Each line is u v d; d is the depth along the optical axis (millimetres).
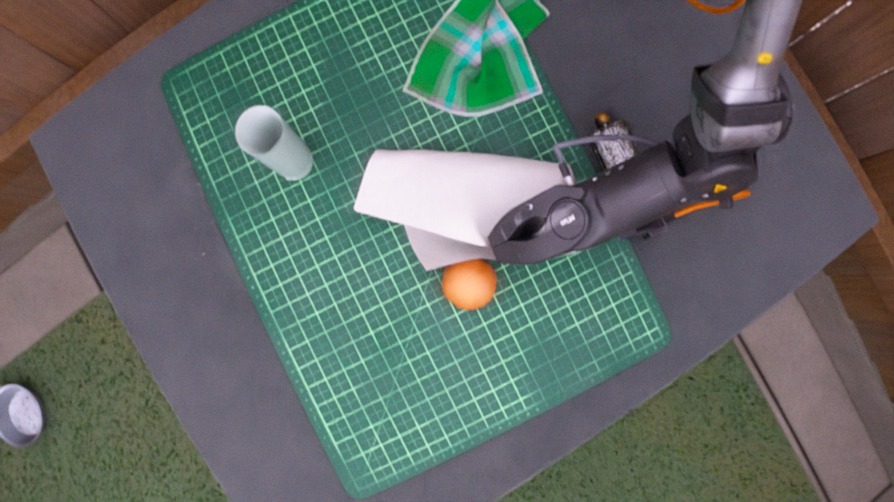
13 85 903
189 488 1420
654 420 1425
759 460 1411
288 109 803
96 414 1429
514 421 784
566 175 659
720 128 497
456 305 753
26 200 1245
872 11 776
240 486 784
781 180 800
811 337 1432
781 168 801
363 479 781
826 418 1422
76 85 992
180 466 1423
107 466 1423
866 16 792
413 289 792
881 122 882
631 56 808
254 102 804
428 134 801
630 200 607
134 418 1428
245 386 790
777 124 496
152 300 795
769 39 439
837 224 797
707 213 798
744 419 1424
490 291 740
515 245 677
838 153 802
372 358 788
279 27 808
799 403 1425
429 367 787
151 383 1432
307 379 787
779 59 456
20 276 1444
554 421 787
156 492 1420
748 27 445
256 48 807
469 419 784
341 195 798
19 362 1435
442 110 802
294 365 788
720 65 490
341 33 807
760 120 487
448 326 790
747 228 797
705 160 553
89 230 800
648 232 725
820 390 1426
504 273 793
